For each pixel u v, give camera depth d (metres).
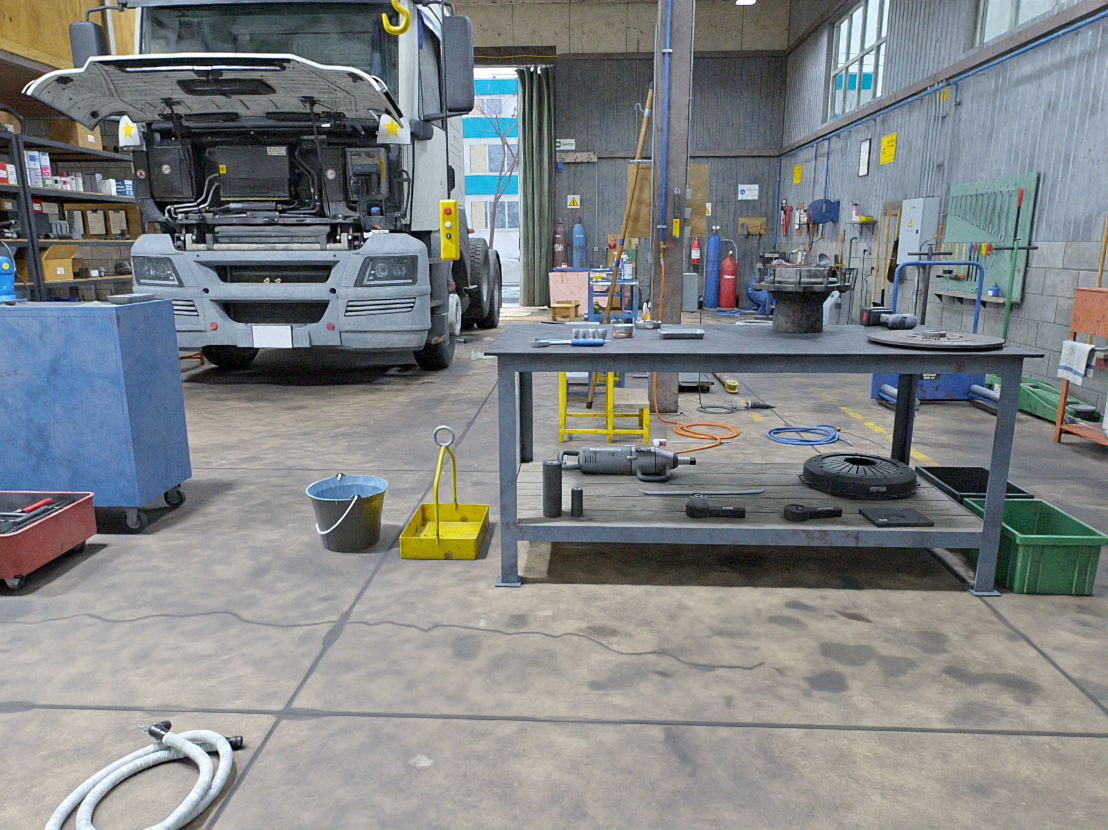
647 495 2.999
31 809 1.664
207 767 1.707
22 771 1.784
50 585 2.754
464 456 4.399
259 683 2.134
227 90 5.336
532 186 13.636
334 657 2.266
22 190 7.297
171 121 6.036
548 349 2.579
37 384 3.077
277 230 6.139
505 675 2.168
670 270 5.262
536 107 13.256
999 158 6.436
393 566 2.902
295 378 6.973
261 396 6.155
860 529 2.639
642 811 1.649
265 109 5.696
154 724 1.835
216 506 3.575
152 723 1.959
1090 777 1.752
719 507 2.766
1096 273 5.193
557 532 2.688
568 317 12.598
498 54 13.507
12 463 3.158
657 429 5.022
